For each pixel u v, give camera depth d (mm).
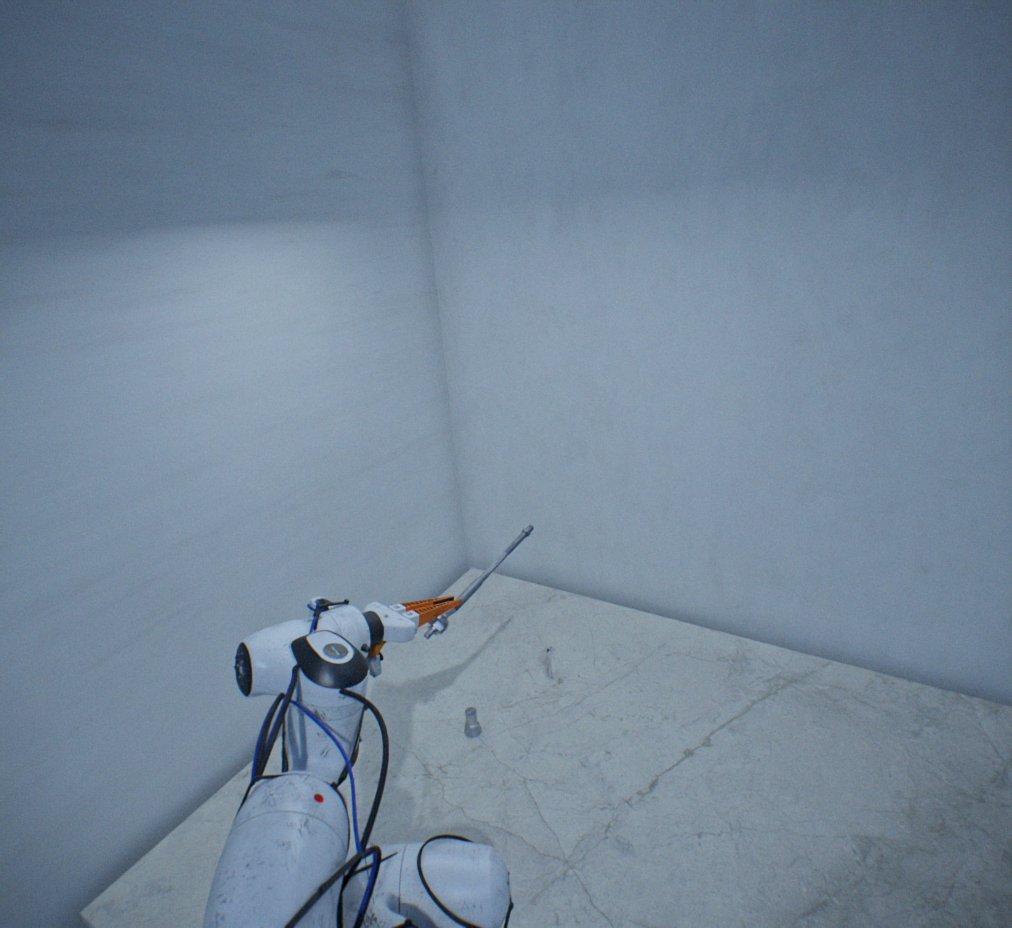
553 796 1311
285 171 1381
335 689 782
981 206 1184
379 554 1817
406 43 1644
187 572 1305
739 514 1646
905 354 1331
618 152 1481
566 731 1468
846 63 1211
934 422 1348
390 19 1586
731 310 1477
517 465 1962
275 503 1475
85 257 1067
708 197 1417
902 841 1164
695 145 1393
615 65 1418
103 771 1208
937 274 1255
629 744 1419
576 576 1999
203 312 1261
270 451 1444
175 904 1164
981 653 1464
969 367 1282
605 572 1935
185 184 1196
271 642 832
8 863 1087
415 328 1823
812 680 1555
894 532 1467
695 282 1496
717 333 1512
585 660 1689
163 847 1274
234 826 576
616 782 1330
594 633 1790
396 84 1633
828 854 1152
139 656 1240
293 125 1383
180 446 1256
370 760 1436
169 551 1265
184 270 1216
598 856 1184
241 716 1471
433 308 1882
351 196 1552
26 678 1073
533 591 2008
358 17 1498
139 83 1104
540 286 1706
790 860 1148
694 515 1713
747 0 1254
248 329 1353
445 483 2051
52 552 1082
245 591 1435
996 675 1464
